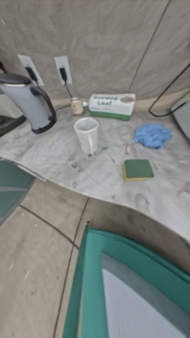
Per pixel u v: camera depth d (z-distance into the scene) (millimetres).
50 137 401
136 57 350
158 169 242
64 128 425
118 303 492
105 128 386
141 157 277
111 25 336
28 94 300
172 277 574
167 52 341
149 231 778
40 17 394
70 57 406
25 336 704
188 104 339
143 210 189
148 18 320
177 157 260
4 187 841
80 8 345
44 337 688
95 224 829
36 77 523
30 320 714
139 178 216
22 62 511
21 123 575
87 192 239
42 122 398
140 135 307
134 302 492
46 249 801
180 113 345
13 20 440
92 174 270
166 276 574
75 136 378
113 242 614
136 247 611
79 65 409
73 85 484
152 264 583
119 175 255
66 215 915
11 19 441
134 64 359
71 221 872
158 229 785
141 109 449
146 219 813
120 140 335
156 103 411
